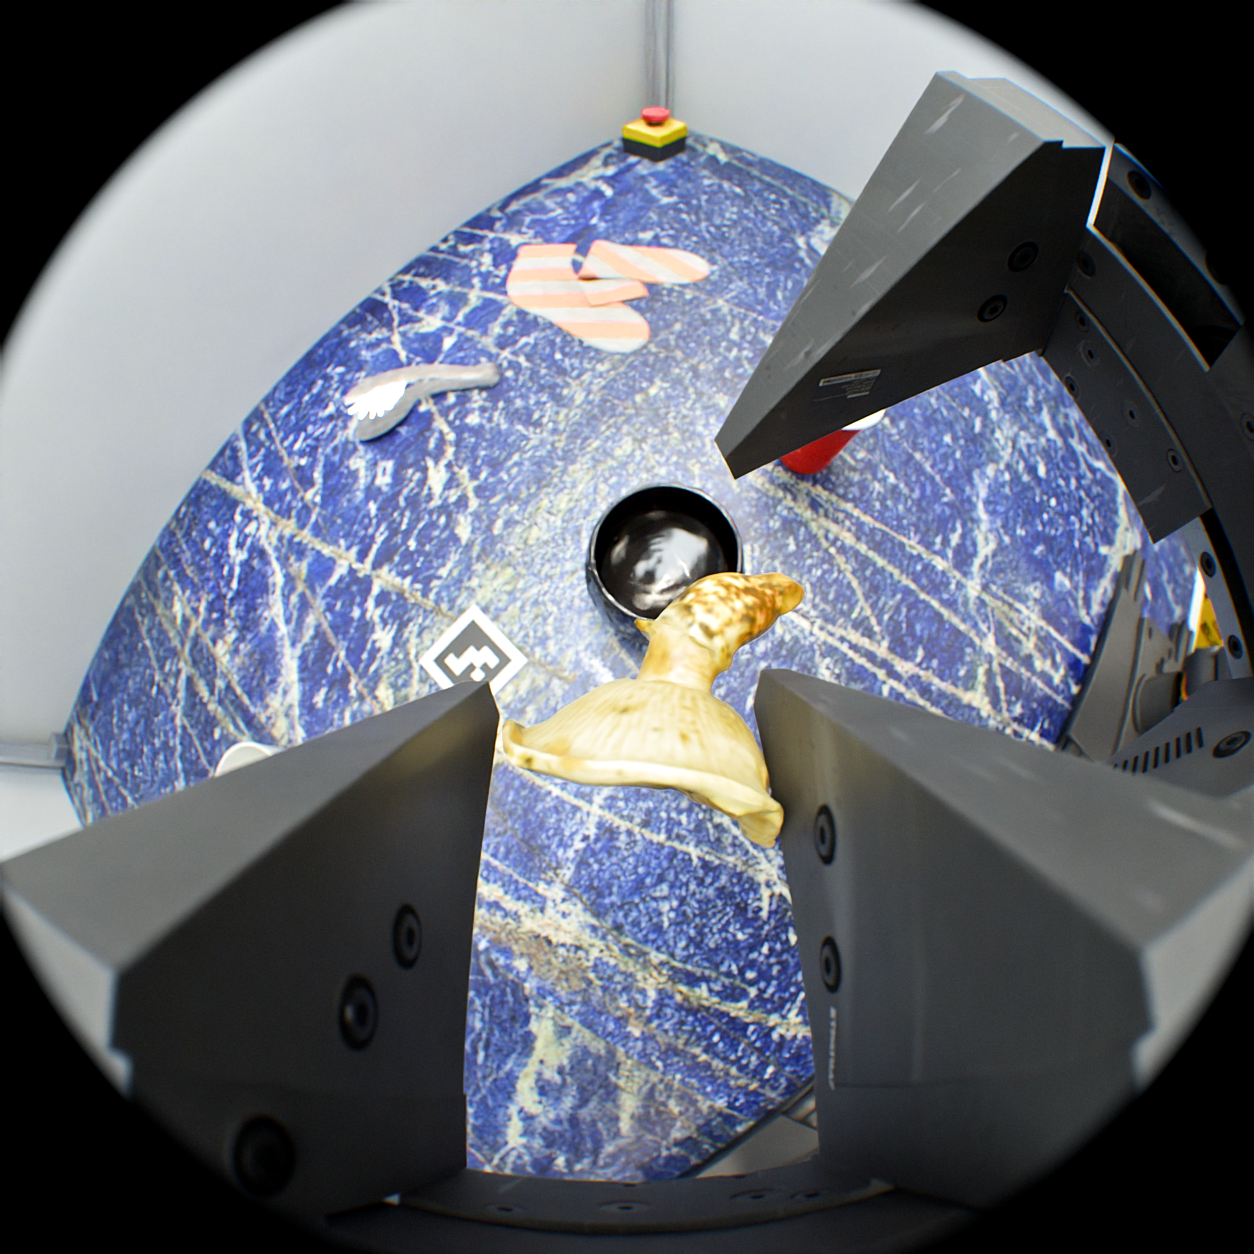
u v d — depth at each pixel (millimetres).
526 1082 359
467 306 514
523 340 500
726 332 498
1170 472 64
